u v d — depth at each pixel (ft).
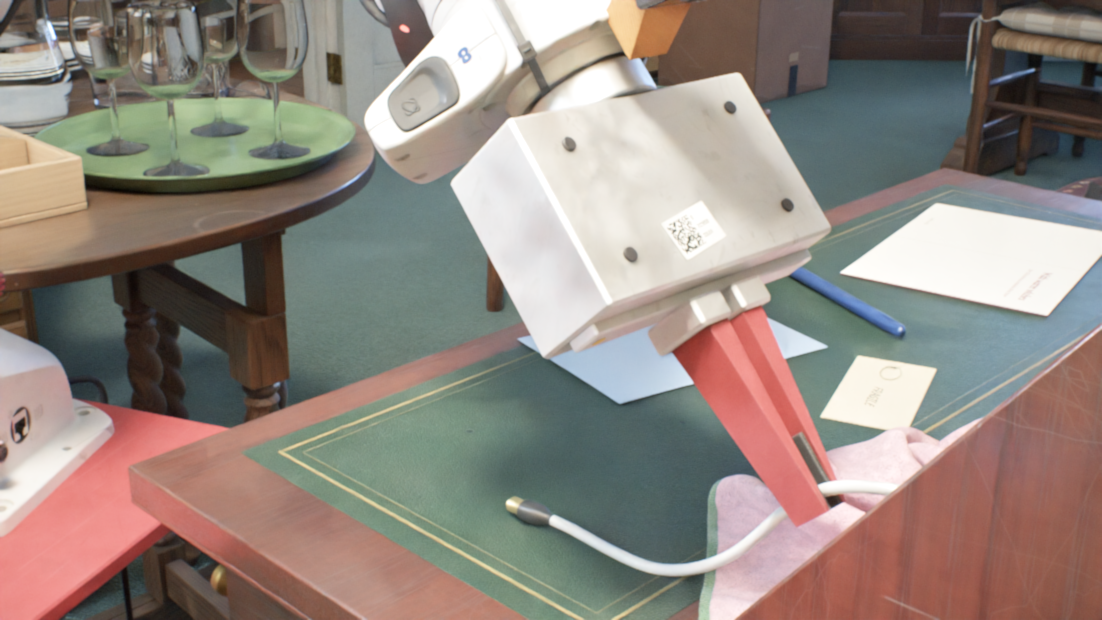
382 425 2.527
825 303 3.129
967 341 2.927
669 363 2.790
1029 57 12.932
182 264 10.732
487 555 2.112
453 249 11.130
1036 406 1.129
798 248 1.950
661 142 1.838
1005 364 2.814
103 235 3.950
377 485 2.316
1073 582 1.145
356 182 4.547
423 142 1.871
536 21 1.797
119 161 4.633
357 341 9.327
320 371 8.859
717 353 1.788
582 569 2.078
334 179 4.509
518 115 1.889
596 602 1.996
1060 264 3.373
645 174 1.792
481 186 1.772
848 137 14.669
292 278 10.462
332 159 4.736
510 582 2.043
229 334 4.509
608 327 1.705
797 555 2.106
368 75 13.973
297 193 4.357
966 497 1.198
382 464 2.386
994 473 1.172
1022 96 13.229
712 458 2.417
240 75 17.302
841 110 15.836
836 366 2.797
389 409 2.588
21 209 4.025
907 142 14.495
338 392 2.662
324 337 9.387
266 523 2.198
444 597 2.006
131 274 5.062
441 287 10.313
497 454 2.424
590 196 1.718
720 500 2.236
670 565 2.023
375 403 2.615
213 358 9.036
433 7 1.896
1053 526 1.145
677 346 1.824
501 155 1.730
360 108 14.022
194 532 2.259
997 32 12.016
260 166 4.596
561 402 2.626
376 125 1.849
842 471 2.118
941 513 1.220
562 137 1.740
